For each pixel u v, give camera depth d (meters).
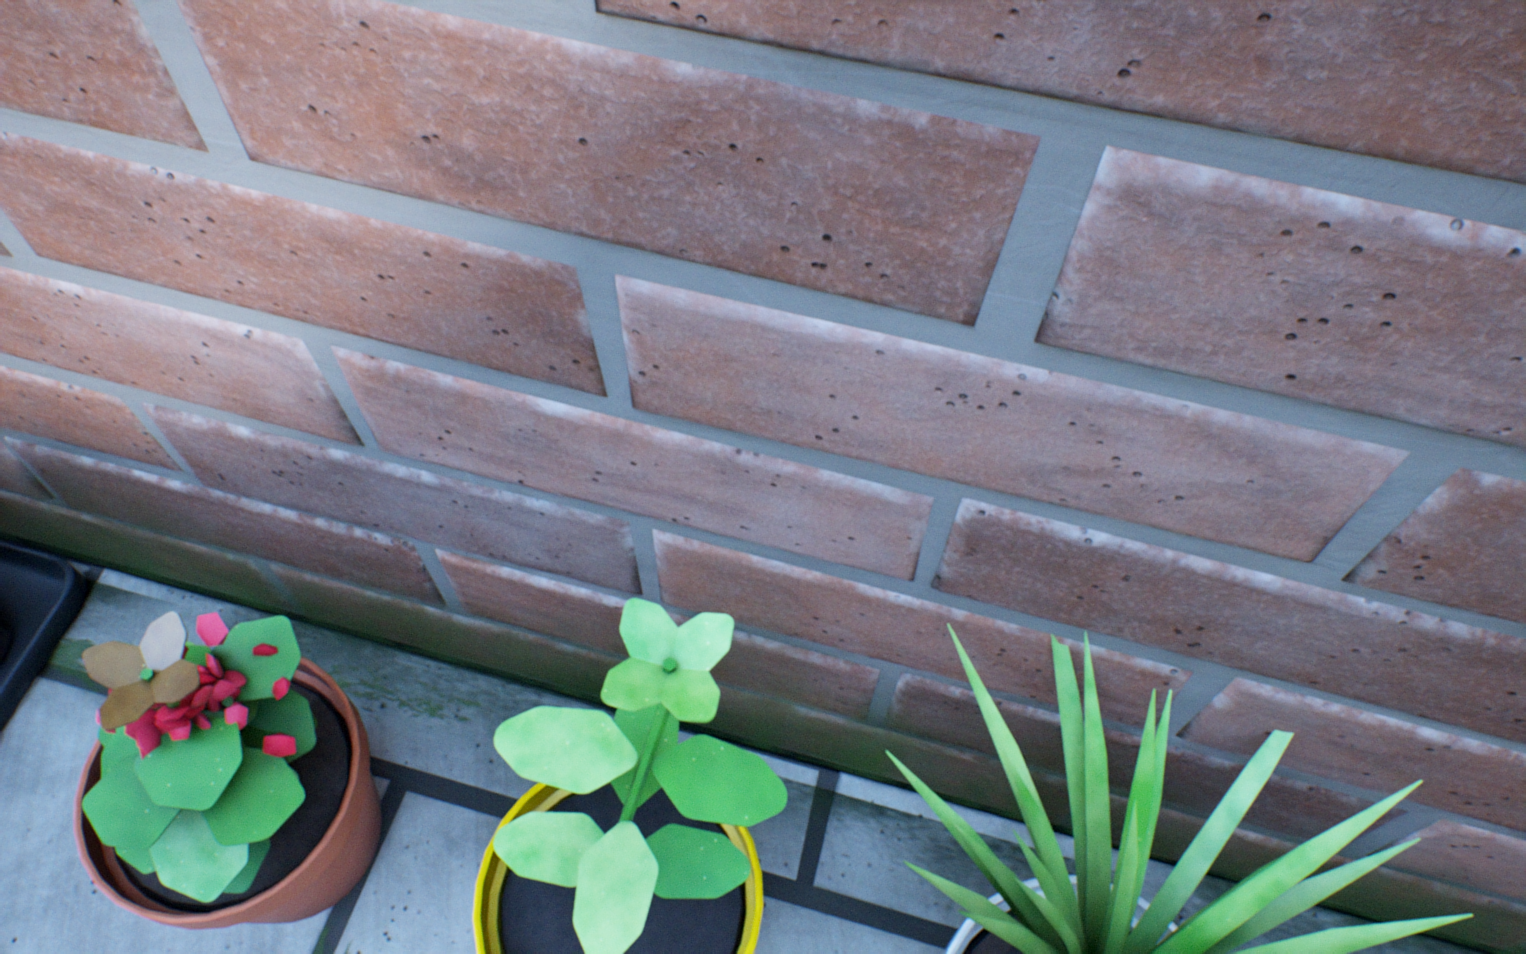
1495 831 0.456
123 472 0.537
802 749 0.602
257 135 0.302
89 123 0.320
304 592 0.611
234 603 0.684
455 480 0.449
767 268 0.292
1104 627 0.399
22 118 0.328
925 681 0.486
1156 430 0.302
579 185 0.285
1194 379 0.285
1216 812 0.431
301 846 0.499
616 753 0.363
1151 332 0.271
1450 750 0.404
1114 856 0.590
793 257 0.286
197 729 0.414
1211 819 0.431
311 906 0.542
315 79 0.279
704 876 0.429
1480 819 0.444
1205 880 0.584
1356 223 0.229
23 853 0.582
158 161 0.328
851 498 0.374
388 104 0.279
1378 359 0.258
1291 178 0.228
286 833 0.502
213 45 0.279
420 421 0.410
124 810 0.408
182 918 0.467
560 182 0.286
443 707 0.628
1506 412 0.261
